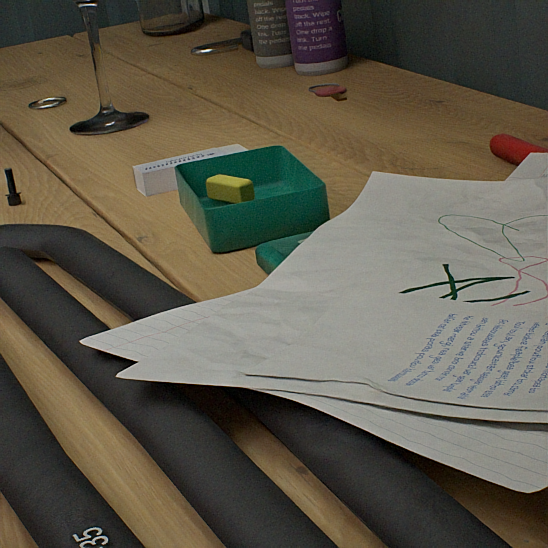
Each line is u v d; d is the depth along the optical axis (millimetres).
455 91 934
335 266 592
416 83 976
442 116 873
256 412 471
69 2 1475
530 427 421
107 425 500
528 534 390
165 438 449
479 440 412
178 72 1148
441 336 514
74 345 540
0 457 454
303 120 917
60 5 1473
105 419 505
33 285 613
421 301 549
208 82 1088
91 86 1144
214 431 448
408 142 823
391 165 780
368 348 508
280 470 448
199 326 530
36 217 782
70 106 1075
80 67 1240
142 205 774
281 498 399
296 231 674
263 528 382
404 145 818
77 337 545
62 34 1481
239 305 553
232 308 550
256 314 543
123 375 474
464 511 379
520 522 396
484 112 867
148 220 744
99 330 548
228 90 1047
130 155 892
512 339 507
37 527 409
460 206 675
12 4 1466
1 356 550
